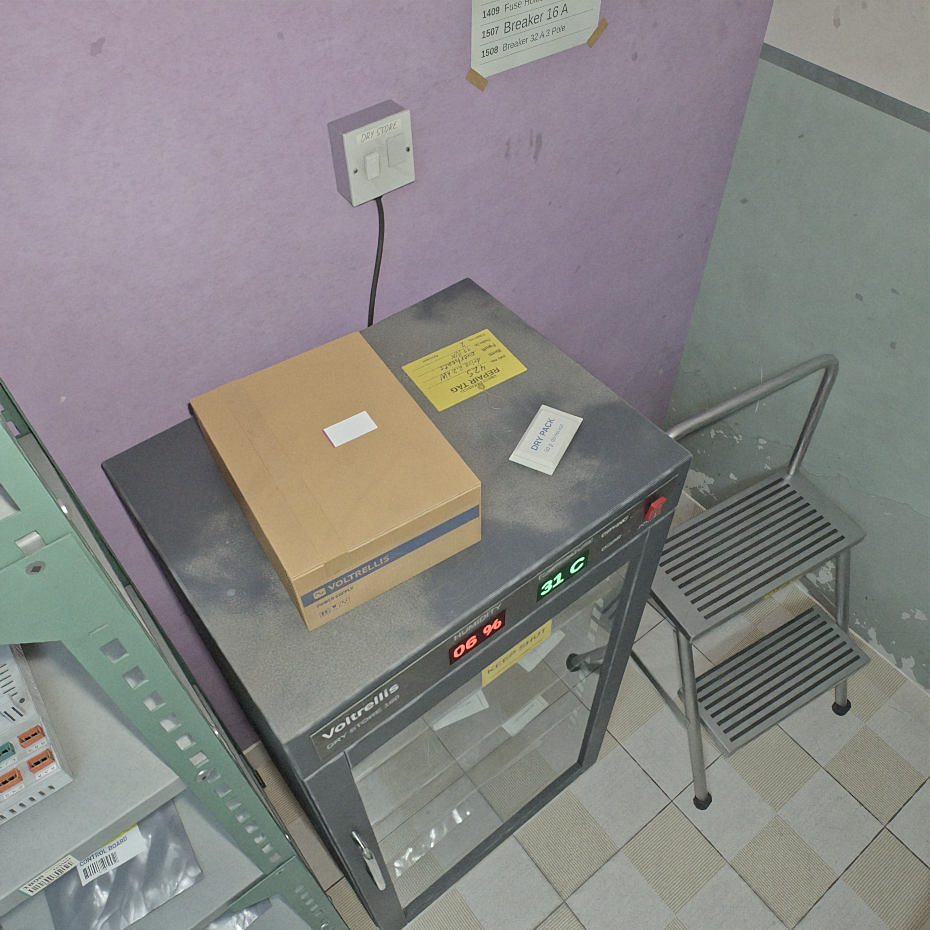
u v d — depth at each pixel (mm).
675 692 1853
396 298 1137
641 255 1471
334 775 840
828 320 1471
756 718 1561
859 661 1632
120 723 674
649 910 1574
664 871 1618
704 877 1610
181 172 825
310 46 829
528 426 957
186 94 780
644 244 1454
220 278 933
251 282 964
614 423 957
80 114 732
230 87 803
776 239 1474
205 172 842
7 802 609
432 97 964
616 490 895
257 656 776
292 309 1030
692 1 1144
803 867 1618
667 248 1512
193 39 753
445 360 1027
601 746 1778
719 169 1457
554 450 917
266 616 803
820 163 1330
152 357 942
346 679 760
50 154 737
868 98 1215
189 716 594
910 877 1604
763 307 1578
